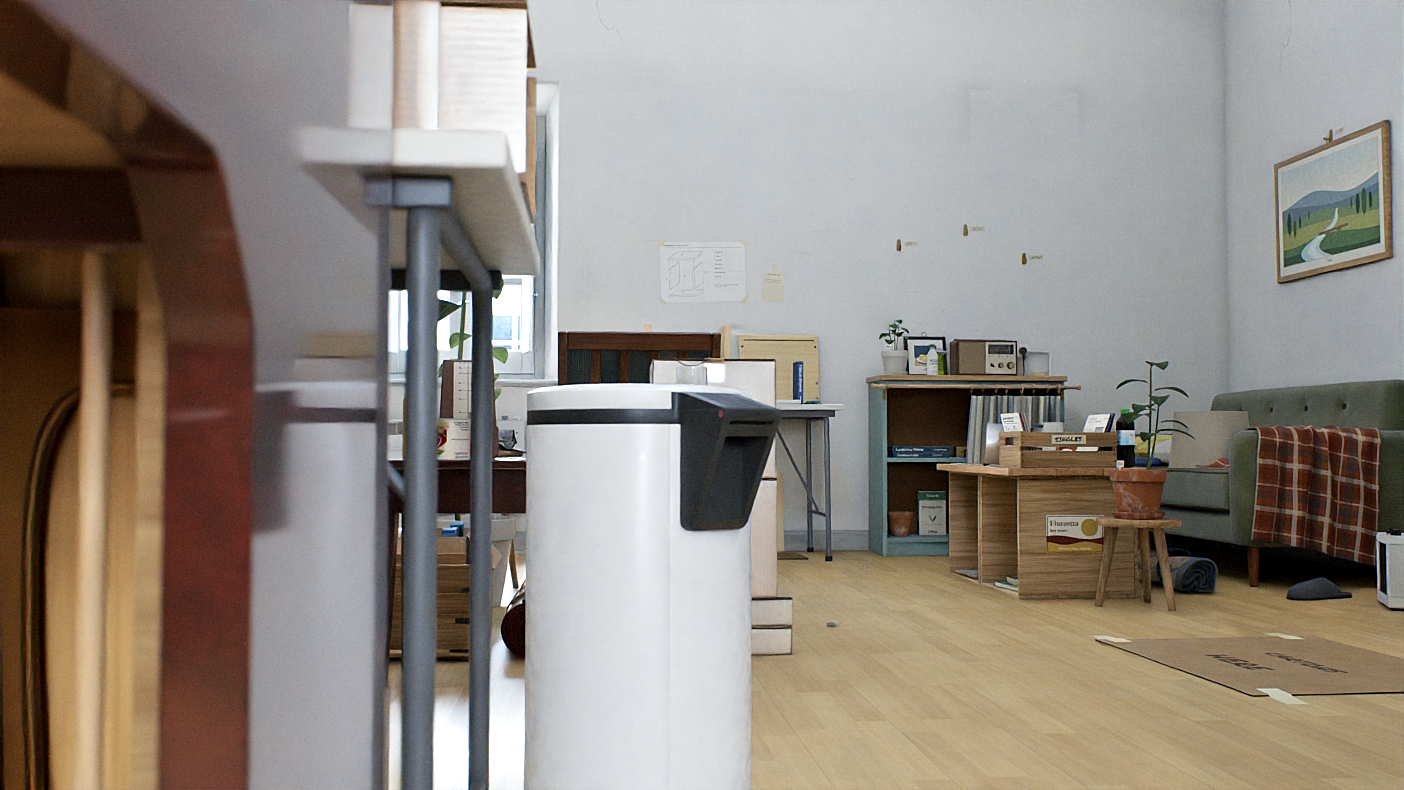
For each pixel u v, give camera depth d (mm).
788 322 6441
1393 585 4128
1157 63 6647
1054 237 6569
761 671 3006
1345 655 3220
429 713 899
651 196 6409
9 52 336
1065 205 6580
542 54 6391
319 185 617
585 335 4157
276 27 531
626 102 6416
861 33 6526
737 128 6457
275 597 535
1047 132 6586
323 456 629
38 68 351
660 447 1620
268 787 525
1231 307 6590
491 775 2060
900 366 6234
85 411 559
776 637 3247
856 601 4344
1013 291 6541
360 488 730
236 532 496
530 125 1285
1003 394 6490
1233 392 6245
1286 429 4769
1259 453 4737
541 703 1661
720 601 1654
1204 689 2797
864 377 6462
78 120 407
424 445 902
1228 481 4877
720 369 3255
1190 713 2547
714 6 6470
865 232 6490
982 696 2714
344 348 681
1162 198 6623
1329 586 4449
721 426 1568
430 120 1078
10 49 334
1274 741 2308
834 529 6422
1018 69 6586
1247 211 6434
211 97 442
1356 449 4763
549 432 1664
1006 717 2506
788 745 2270
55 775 744
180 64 408
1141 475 4154
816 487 6422
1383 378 5321
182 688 493
